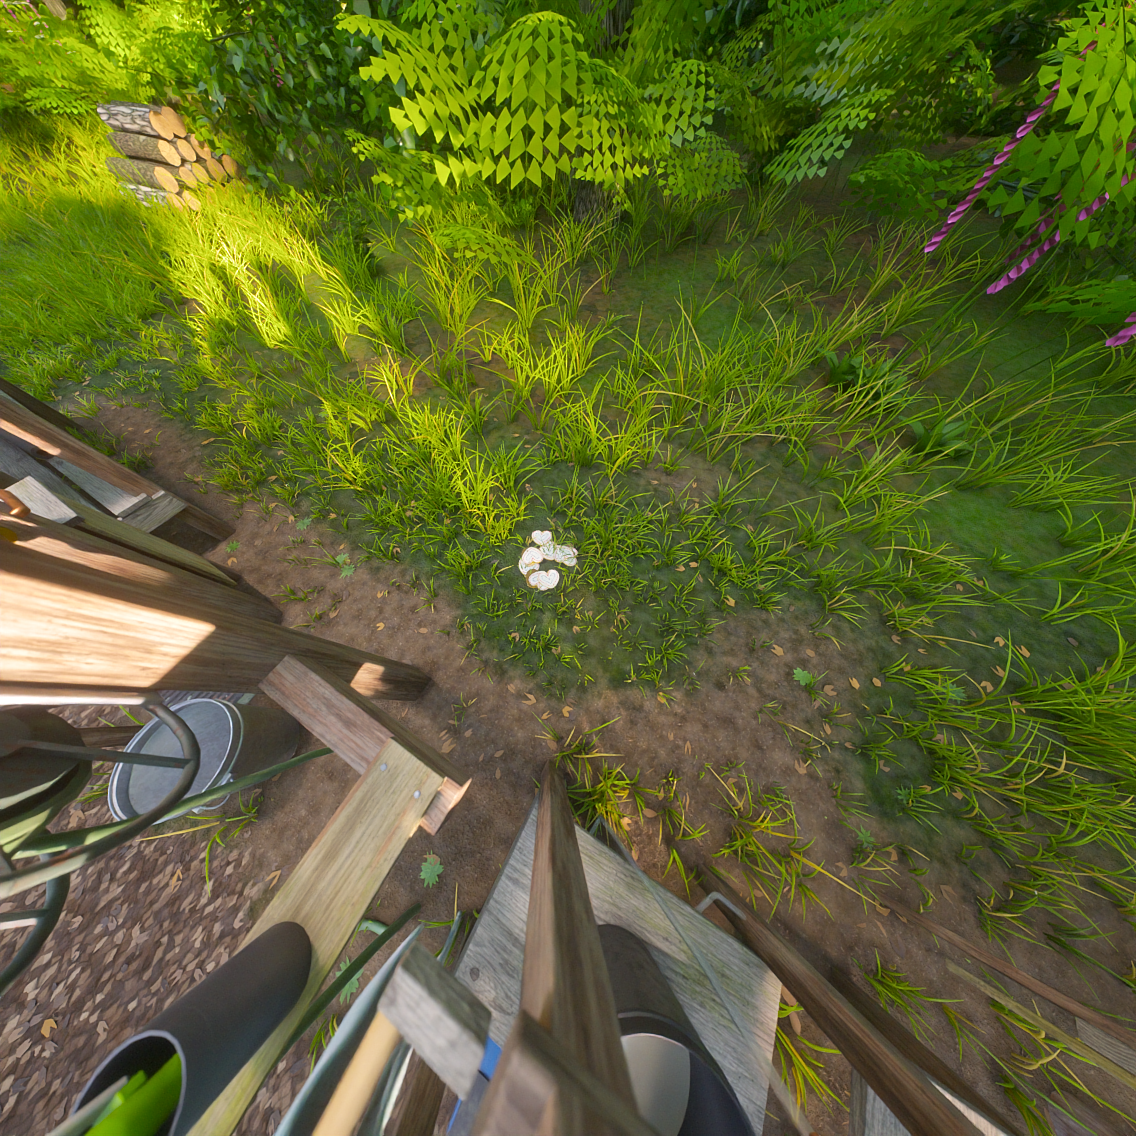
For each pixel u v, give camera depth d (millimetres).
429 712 948
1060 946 715
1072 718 879
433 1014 158
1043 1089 617
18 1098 602
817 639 1069
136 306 2131
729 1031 500
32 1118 591
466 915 734
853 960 702
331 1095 258
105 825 355
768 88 2167
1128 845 804
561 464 1479
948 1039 648
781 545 1258
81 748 289
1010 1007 502
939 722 927
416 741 426
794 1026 654
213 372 1770
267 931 293
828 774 876
